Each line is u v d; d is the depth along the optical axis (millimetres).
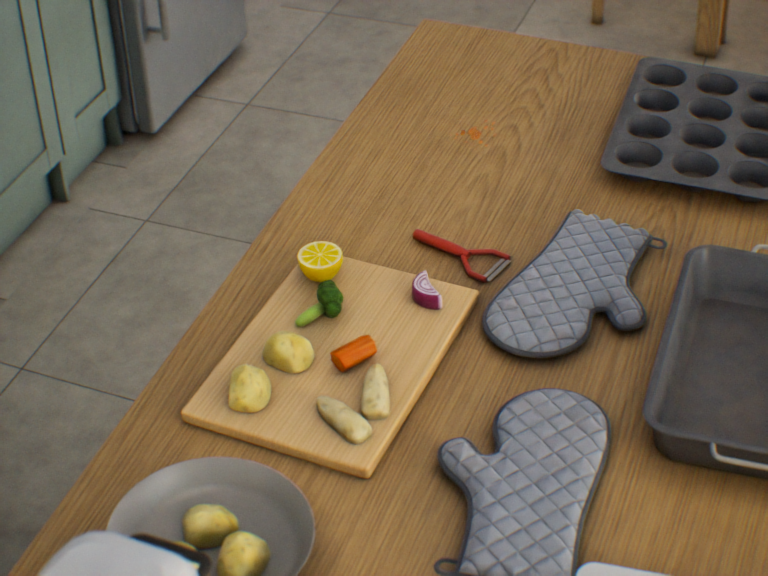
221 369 1617
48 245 3377
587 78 2167
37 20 3162
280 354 1600
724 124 1992
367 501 1469
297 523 1417
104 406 2910
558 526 1396
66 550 974
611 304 1685
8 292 3231
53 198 3537
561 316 1662
